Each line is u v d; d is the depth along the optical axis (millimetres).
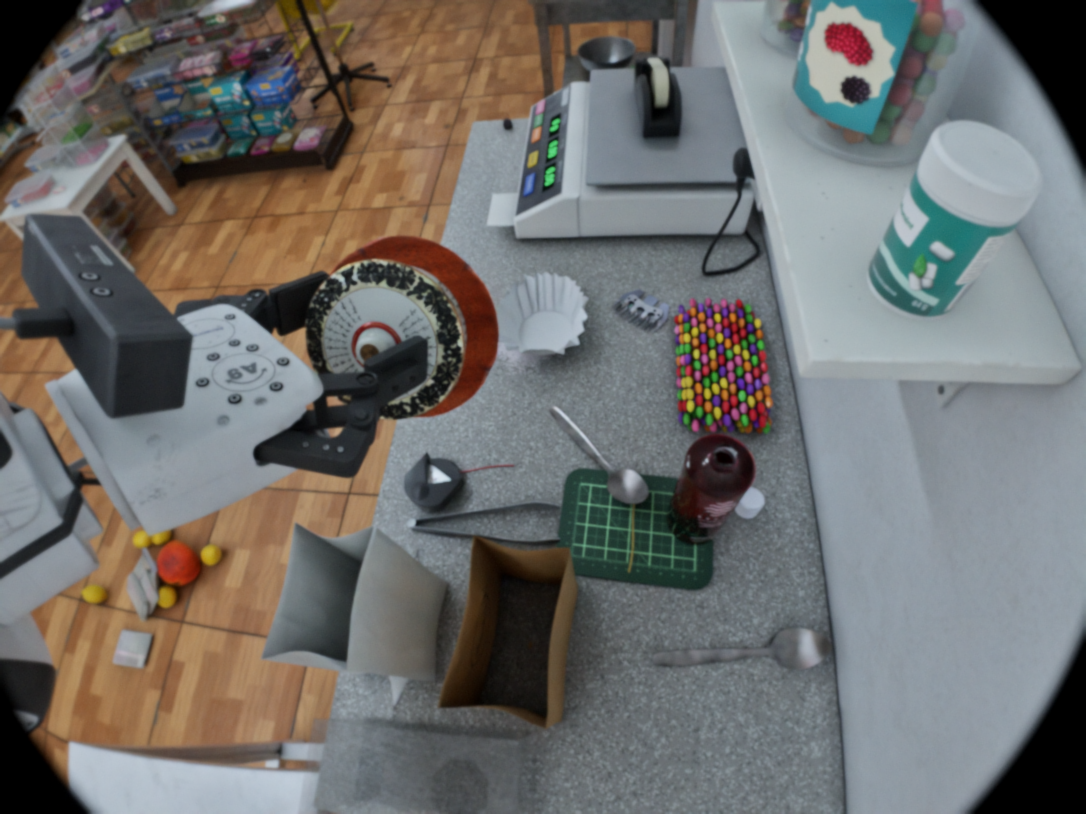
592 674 542
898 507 420
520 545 621
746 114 358
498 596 579
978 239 200
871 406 475
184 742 1289
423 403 321
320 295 303
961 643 319
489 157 1016
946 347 241
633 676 536
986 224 194
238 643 1419
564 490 646
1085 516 219
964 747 293
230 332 255
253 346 249
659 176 756
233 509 1640
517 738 518
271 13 3913
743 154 609
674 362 726
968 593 318
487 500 655
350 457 230
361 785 508
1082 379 227
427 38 3190
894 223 235
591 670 544
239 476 227
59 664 1424
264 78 2183
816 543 580
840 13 257
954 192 193
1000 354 235
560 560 483
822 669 514
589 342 760
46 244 174
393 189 2381
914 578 387
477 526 639
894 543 423
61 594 1549
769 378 662
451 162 2433
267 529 1591
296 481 1666
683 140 795
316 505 1615
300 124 2820
